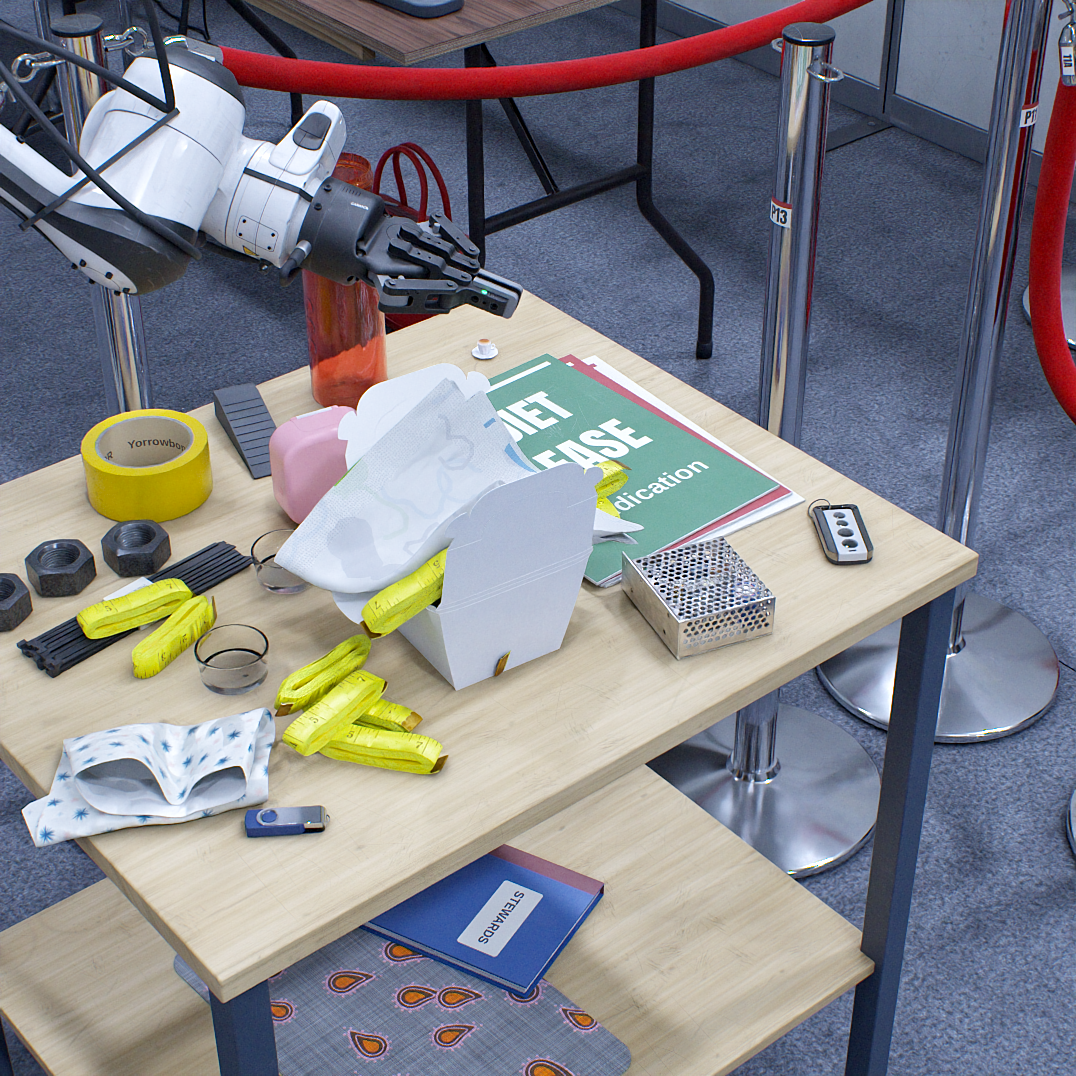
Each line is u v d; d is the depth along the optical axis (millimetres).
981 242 2367
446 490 1523
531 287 3649
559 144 4153
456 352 1904
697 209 3906
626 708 1479
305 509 1655
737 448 1766
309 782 1415
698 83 4411
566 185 3995
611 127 4222
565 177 4025
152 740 1414
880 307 3584
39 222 1457
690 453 1743
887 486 3118
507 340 1922
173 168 1458
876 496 1704
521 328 1941
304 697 1436
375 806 1395
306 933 1299
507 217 2990
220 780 1394
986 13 3920
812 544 1647
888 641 2741
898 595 1591
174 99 1446
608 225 3851
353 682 1442
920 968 2310
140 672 1504
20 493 1712
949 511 2583
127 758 1428
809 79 1976
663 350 3462
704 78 4433
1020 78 2240
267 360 3439
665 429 1775
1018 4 2196
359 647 1475
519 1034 1826
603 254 3754
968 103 4041
